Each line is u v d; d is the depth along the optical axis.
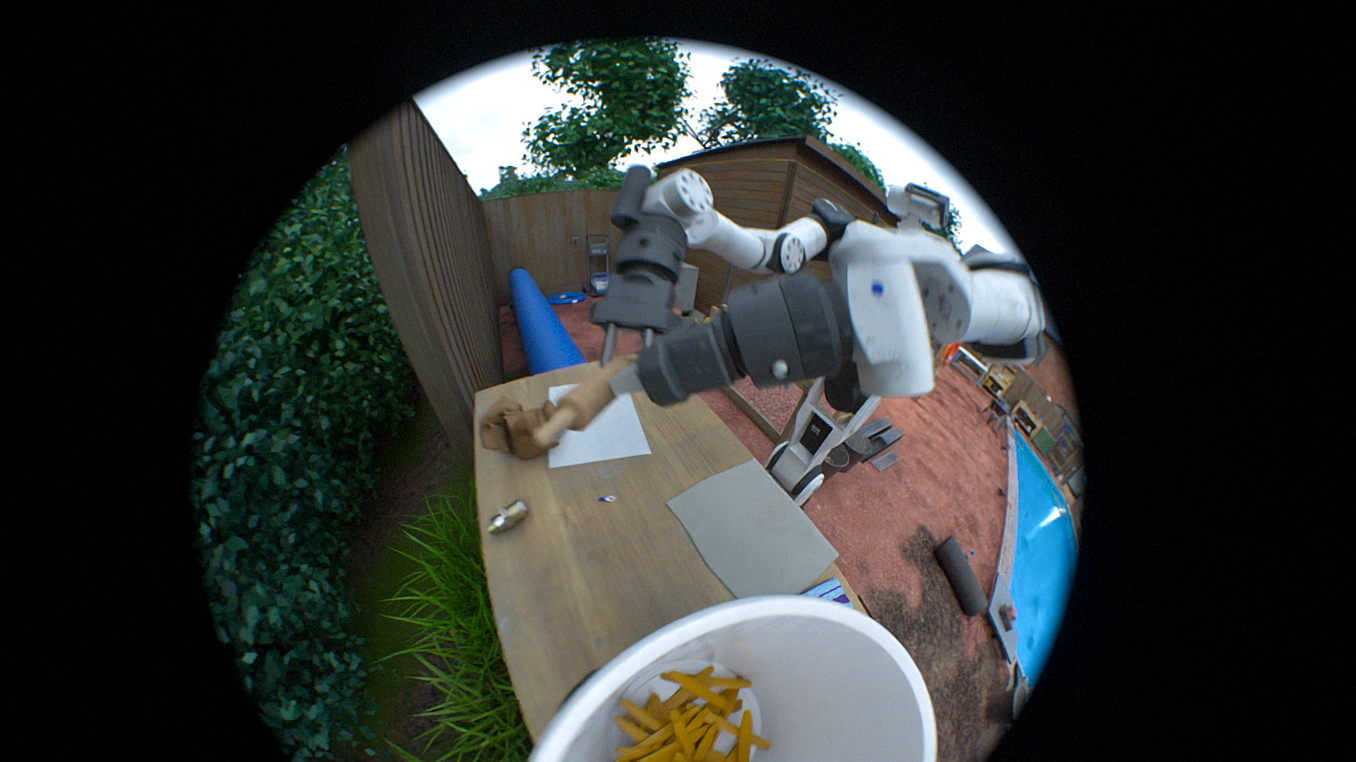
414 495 1.467
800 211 1.667
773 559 0.433
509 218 2.653
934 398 2.965
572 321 3.126
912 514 1.509
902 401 2.617
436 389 0.573
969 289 0.079
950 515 1.508
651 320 0.290
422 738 0.675
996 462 2.150
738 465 0.559
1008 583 0.973
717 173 1.955
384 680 0.795
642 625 0.368
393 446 1.730
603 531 0.460
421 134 0.228
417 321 0.430
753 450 1.808
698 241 0.320
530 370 1.356
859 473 1.740
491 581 0.393
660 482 0.527
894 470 1.790
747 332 0.166
